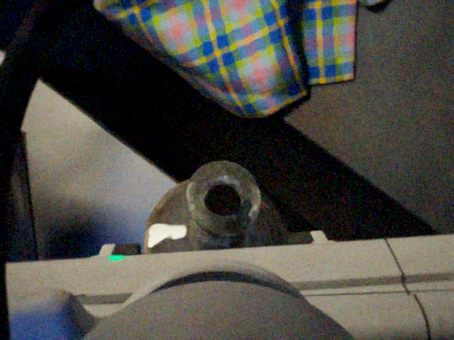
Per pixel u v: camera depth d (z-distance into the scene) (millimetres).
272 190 1569
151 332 128
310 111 700
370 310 187
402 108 695
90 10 1570
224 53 690
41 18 106
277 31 675
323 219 1566
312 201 1565
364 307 190
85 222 826
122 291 213
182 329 126
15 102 104
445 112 693
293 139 1560
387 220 1557
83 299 211
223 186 260
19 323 176
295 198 1567
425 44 690
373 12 691
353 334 180
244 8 683
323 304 194
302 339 127
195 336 122
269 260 231
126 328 135
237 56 690
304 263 227
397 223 1557
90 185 823
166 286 184
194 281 184
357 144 699
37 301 177
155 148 1428
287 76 686
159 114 1441
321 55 693
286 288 185
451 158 695
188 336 122
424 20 689
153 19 698
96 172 822
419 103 694
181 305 136
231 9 687
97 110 1582
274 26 674
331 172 1559
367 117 697
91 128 819
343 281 213
